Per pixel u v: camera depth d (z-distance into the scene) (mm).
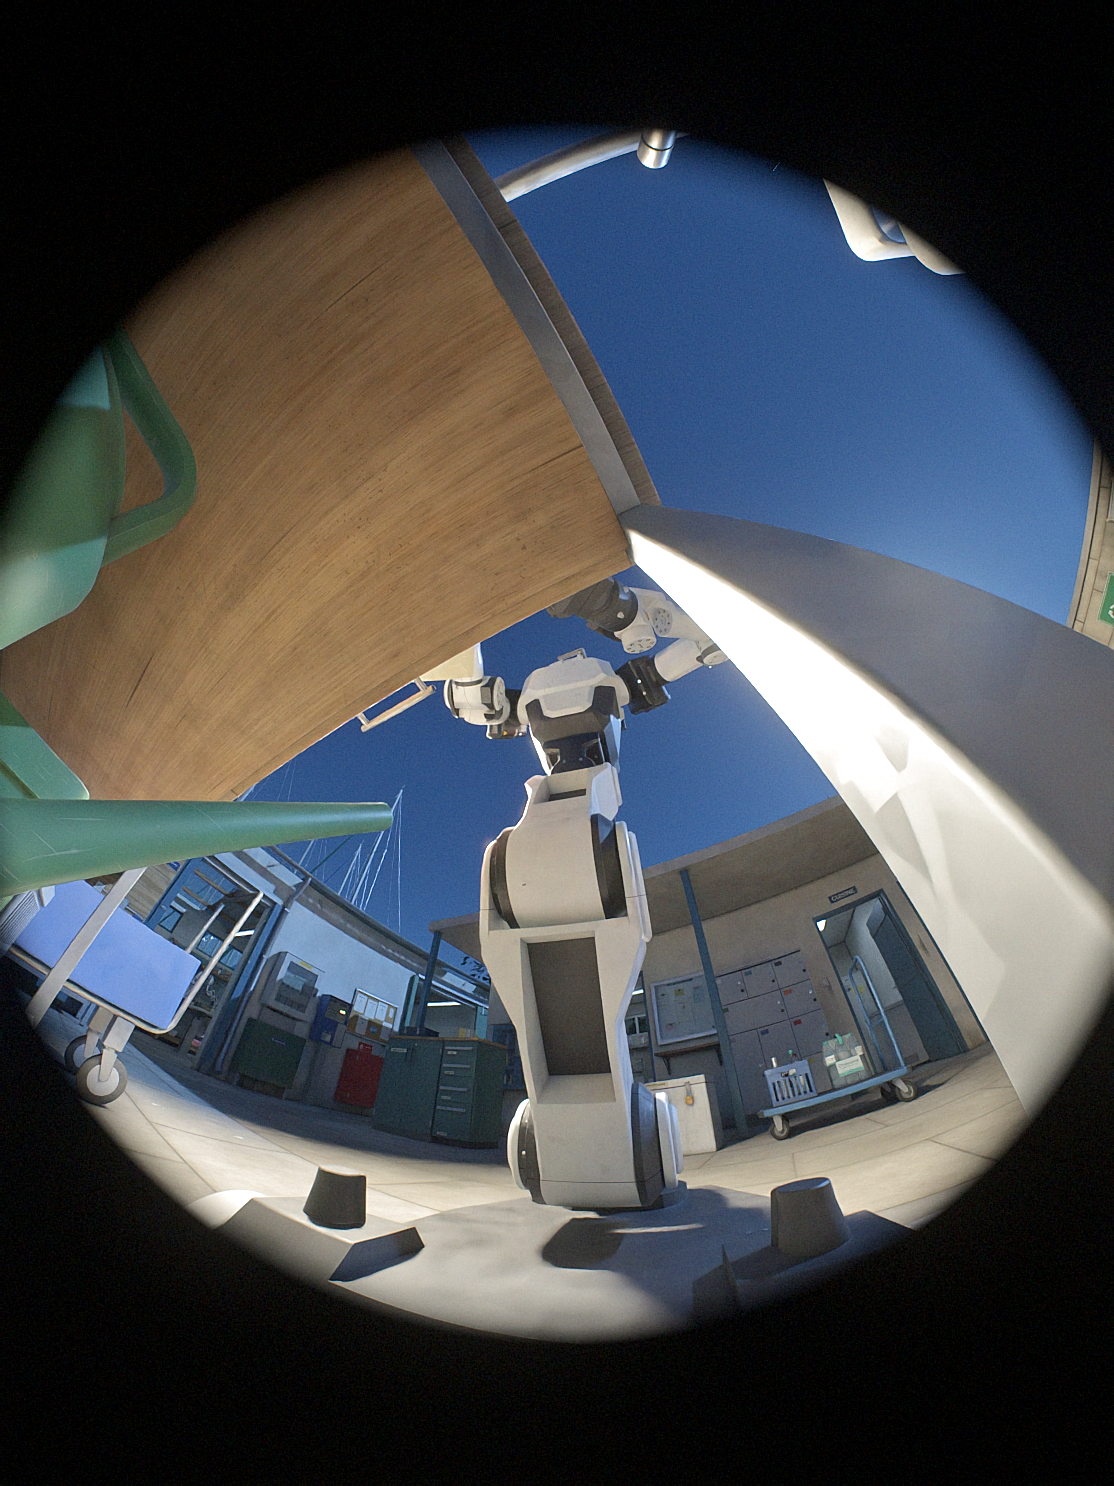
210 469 216
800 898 4036
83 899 606
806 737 84
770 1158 985
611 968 335
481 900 424
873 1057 3585
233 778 434
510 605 312
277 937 3726
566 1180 241
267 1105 1789
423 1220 238
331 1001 3820
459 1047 2642
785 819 3495
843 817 3373
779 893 4216
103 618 279
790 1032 2695
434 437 229
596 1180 237
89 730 379
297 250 127
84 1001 1322
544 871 400
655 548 182
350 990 4303
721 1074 2971
